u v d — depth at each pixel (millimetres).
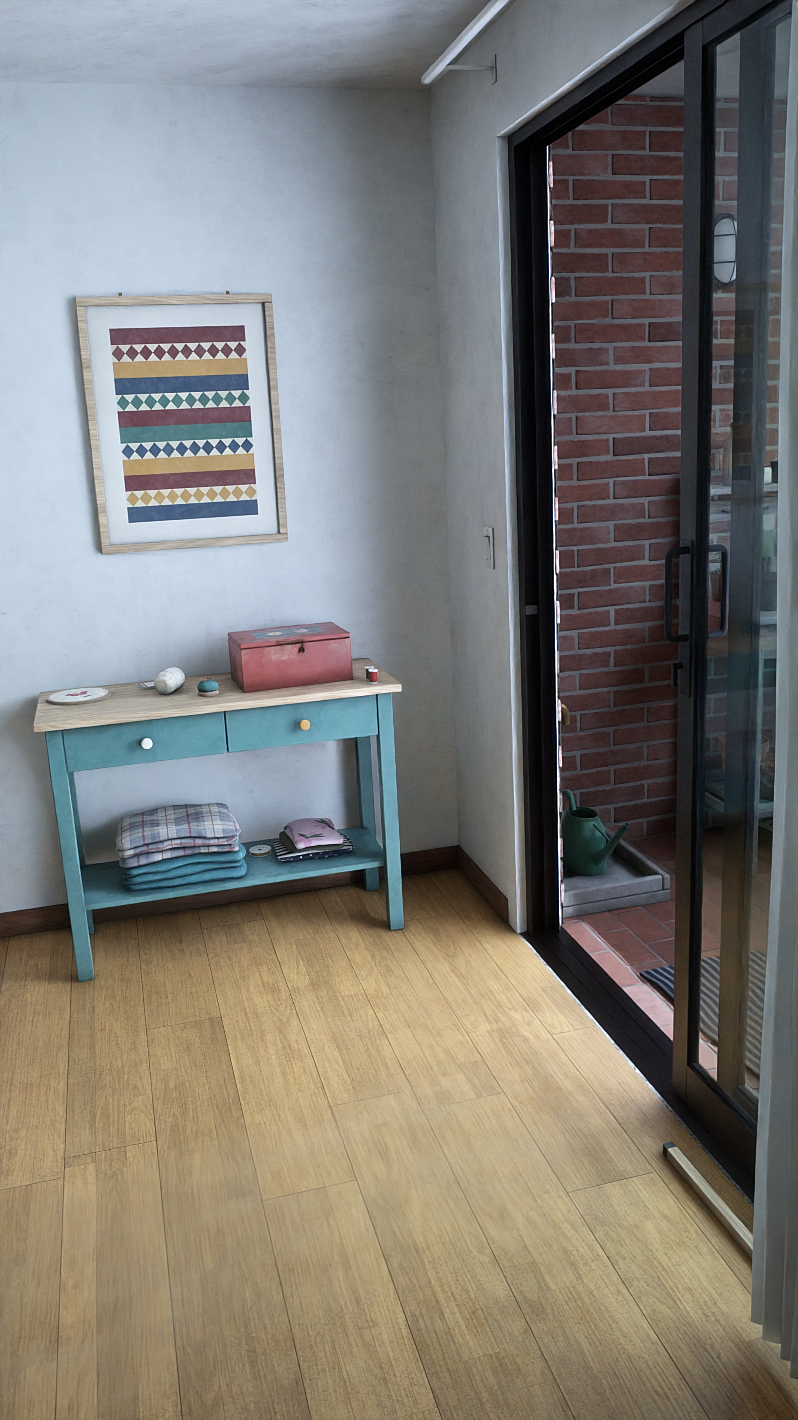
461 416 3219
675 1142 2286
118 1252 2057
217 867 3197
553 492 2971
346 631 3176
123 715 2934
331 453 3331
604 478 3579
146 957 3223
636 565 3678
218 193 3085
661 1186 2158
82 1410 1722
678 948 2345
